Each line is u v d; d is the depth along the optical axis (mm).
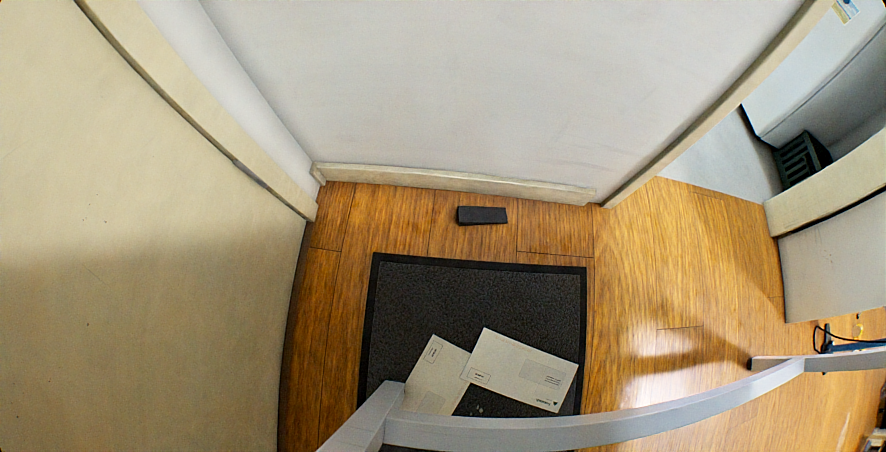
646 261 584
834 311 274
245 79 329
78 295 110
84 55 81
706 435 415
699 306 539
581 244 600
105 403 112
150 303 205
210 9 207
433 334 536
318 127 467
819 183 359
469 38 275
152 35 145
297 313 556
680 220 616
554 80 314
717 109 253
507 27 253
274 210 473
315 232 615
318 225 620
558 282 567
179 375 234
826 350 387
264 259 452
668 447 423
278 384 483
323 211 631
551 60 285
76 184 108
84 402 86
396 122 443
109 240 152
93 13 68
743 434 387
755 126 687
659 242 598
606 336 533
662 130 346
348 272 586
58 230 91
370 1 233
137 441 134
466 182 593
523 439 292
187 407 234
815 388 355
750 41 149
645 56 238
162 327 220
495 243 604
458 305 556
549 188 570
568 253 594
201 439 241
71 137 94
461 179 582
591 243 601
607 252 593
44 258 74
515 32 257
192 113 238
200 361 278
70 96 81
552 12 223
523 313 548
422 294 563
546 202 633
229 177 341
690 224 612
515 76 321
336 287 575
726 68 199
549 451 284
